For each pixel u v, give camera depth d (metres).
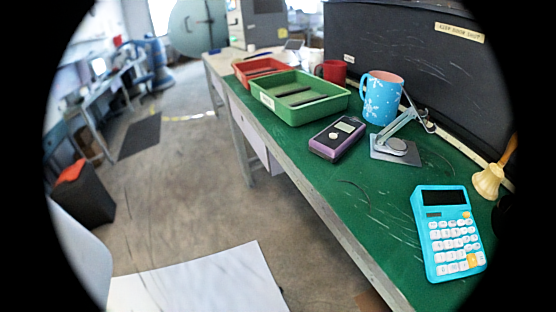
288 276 0.850
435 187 0.256
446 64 0.326
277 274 0.862
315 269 0.867
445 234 0.199
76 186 0.779
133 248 0.939
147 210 1.188
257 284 0.323
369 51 0.541
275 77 0.658
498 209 0.193
